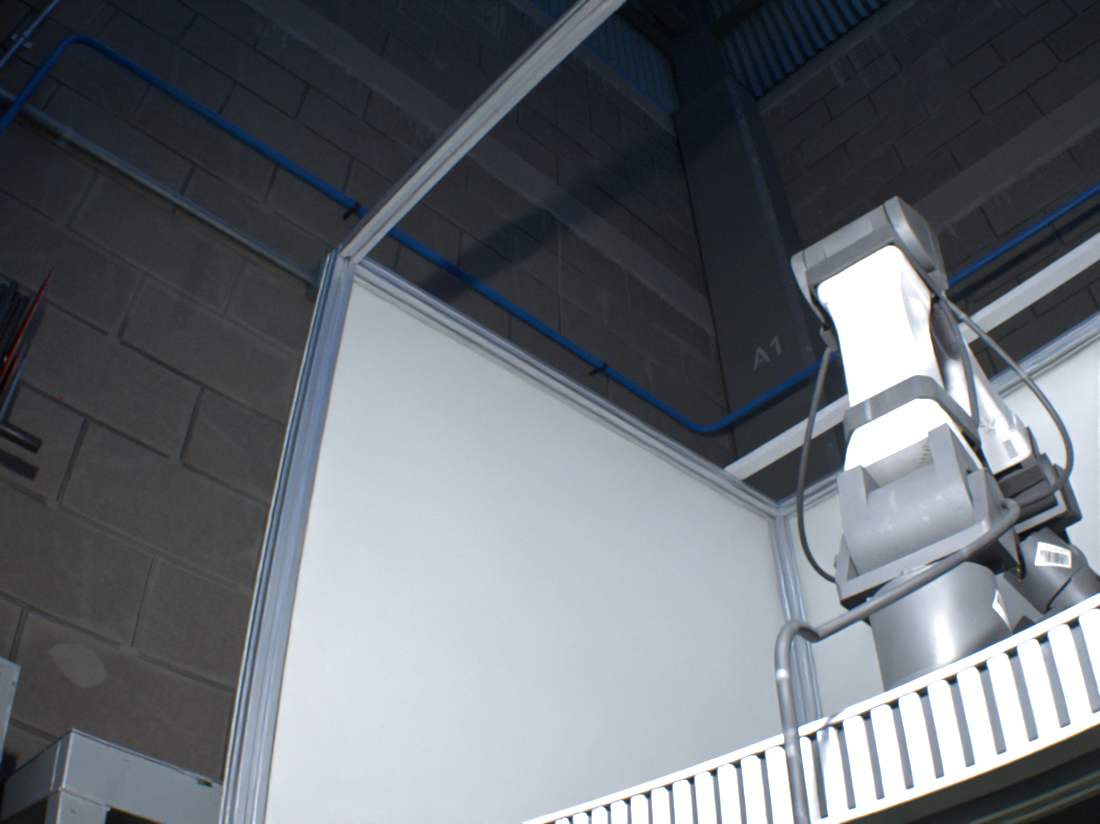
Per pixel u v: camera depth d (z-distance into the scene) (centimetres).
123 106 204.3
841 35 431.0
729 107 436.4
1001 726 29.1
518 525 127.7
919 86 372.8
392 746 95.8
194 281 196.3
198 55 233.3
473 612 113.9
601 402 152.3
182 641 153.6
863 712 33.7
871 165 374.5
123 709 139.0
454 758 100.4
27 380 154.7
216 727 149.7
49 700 130.1
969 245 316.6
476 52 353.1
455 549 117.4
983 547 34.9
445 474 123.1
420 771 96.4
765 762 36.4
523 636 117.6
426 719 100.7
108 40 210.4
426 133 295.0
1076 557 69.6
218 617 161.2
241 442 184.6
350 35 293.2
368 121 275.2
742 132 419.1
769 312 349.5
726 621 149.8
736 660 146.2
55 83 191.0
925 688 32.3
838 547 163.7
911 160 357.8
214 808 85.2
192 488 170.8
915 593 39.6
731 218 394.6
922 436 47.1
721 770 37.5
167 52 224.7
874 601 33.1
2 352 123.0
